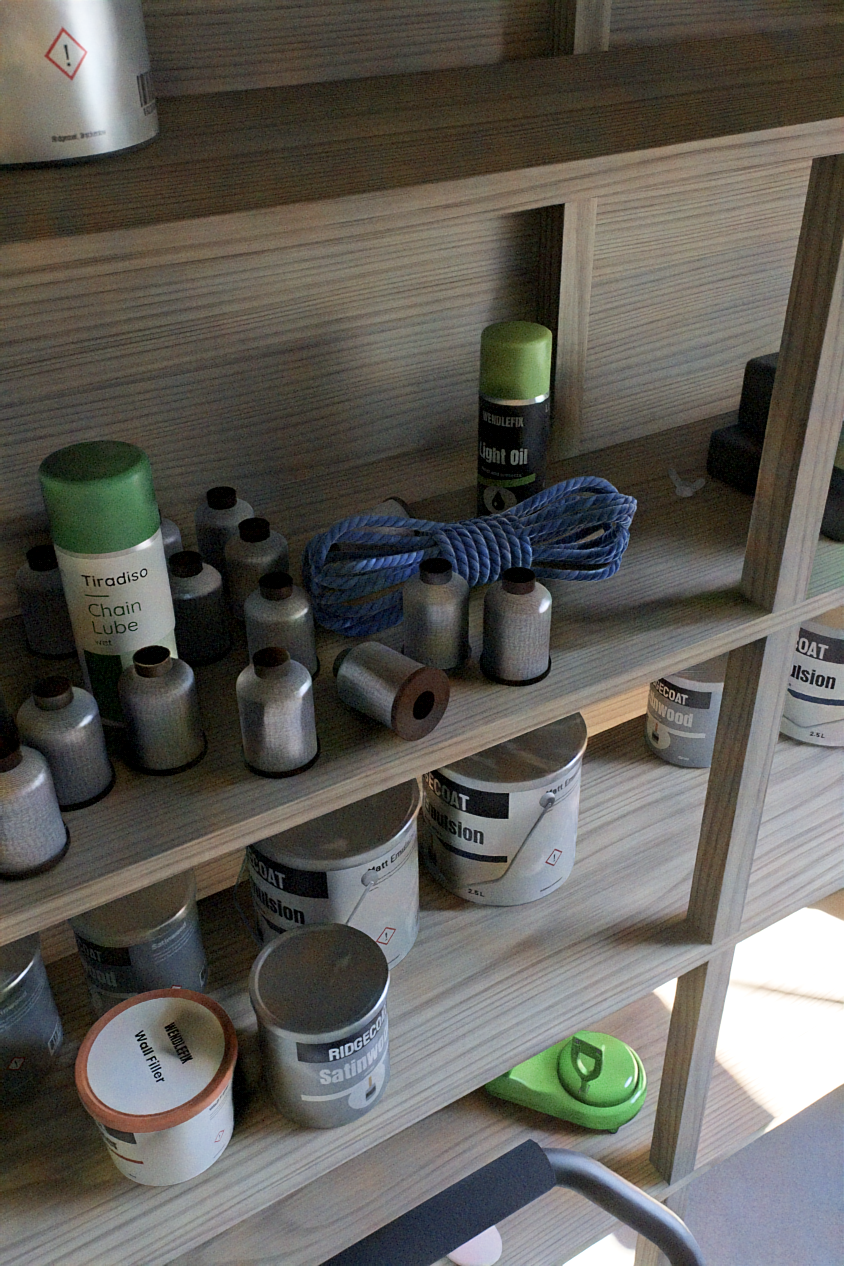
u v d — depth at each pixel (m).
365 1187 1.265
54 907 0.631
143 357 0.858
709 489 1.025
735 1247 1.631
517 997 1.007
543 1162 0.706
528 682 0.780
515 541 0.842
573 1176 0.713
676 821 1.189
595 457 1.084
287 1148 0.893
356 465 1.004
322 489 0.998
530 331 0.889
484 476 0.940
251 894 1.031
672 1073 1.184
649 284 1.081
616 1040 1.348
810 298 0.738
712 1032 1.139
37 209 0.507
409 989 1.015
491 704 0.765
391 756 0.722
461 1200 0.685
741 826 0.979
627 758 1.274
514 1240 1.216
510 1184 0.695
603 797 1.221
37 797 0.621
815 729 1.276
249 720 0.688
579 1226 1.227
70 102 0.566
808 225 0.724
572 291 0.995
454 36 0.868
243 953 1.052
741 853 1.001
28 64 0.549
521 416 0.899
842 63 0.819
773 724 0.928
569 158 0.581
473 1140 1.309
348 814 0.973
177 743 0.701
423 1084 0.937
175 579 0.781
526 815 1.032
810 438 0.779
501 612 0.755
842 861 1.139
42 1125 0.913
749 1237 1.642
